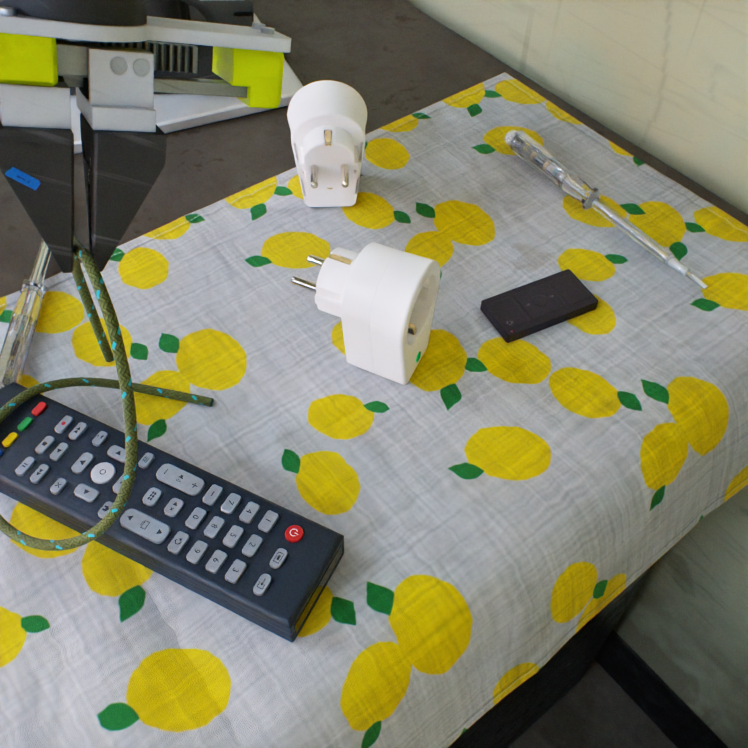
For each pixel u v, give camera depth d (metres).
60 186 0.300
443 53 0.689
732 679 0.886
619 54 0.612
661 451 0.440
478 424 0.446
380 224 0.549
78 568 0.388
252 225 0.547
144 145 0.302
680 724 1.016
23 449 0.403
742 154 0.570
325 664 0.360
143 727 0.342
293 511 0.410
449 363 0.473
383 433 0.440
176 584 0.385
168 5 0.602
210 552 0.369
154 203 0.561
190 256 0.527
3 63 0.268
